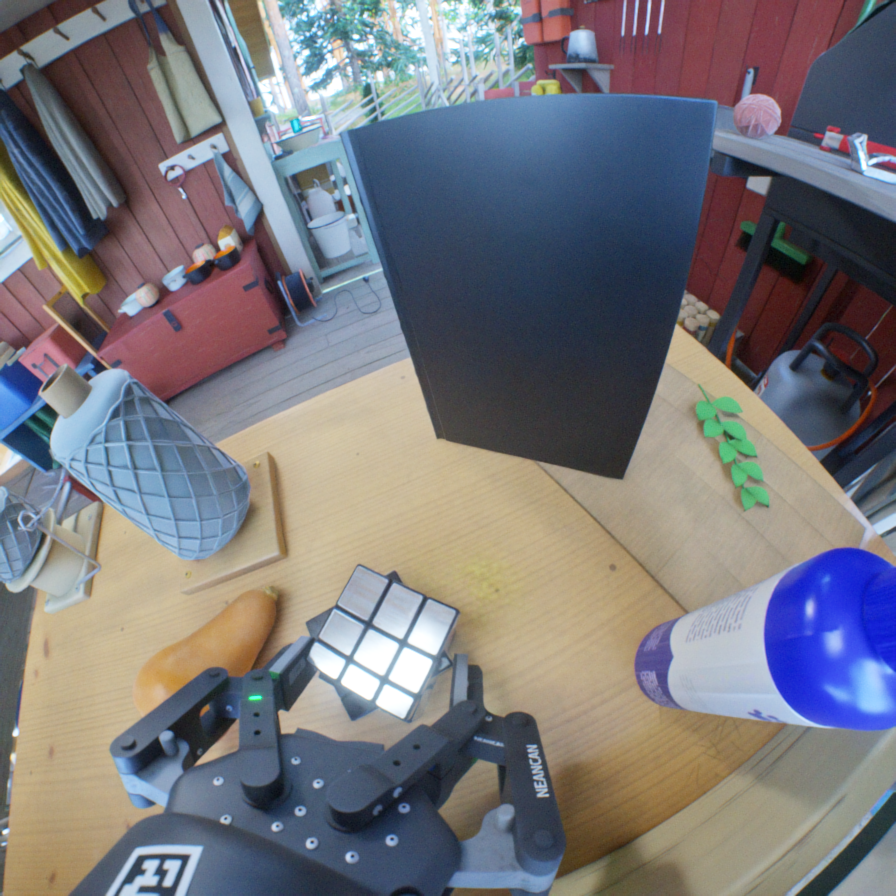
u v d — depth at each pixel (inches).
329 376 57.78
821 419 23.22
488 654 7.29
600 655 6.80
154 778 2.45
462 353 7.66
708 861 2.77
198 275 49.97
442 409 9.59
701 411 9.37
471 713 4.23
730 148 9.12
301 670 5.56
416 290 6.73
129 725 6.67
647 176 3.46
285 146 57.48
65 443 4.80
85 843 4.47
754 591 3.38
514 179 4.29
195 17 26.70
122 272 52.13
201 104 37.51
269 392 58.47
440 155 4.34
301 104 263.49
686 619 5.07
